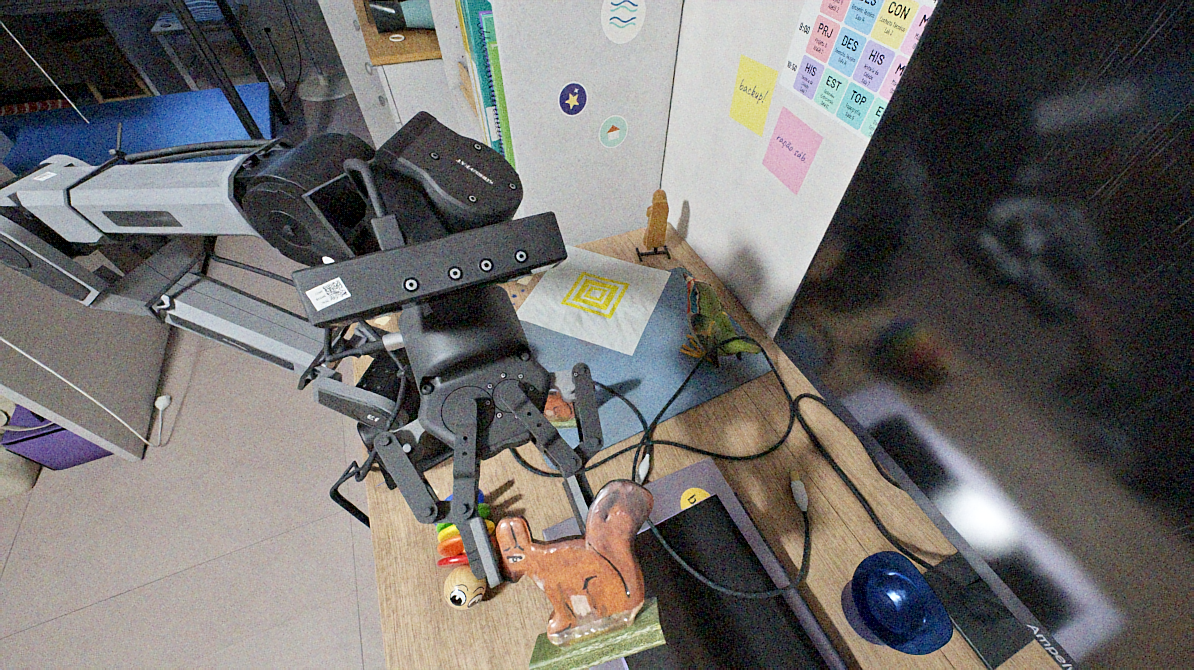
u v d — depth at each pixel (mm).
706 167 710
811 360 371
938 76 222
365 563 1141
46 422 1190
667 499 498
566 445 270
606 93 684
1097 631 233
